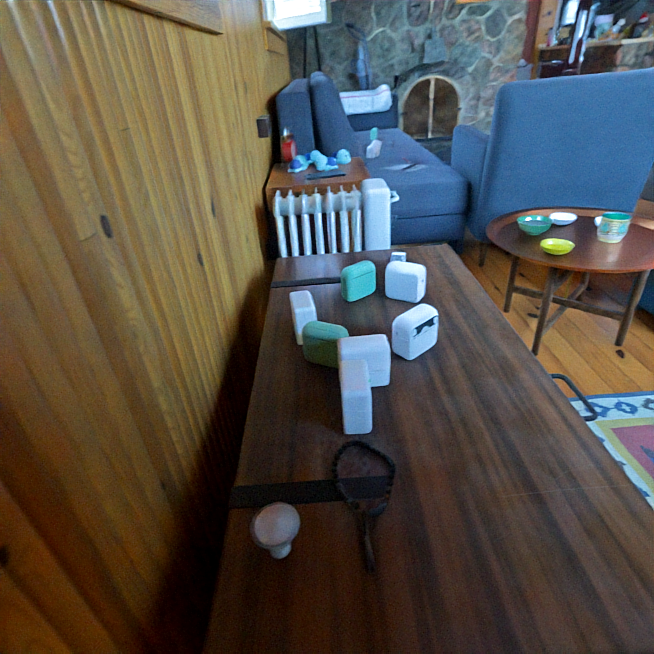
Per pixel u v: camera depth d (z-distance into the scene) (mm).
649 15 7326
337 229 1670
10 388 301
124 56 524
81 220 402
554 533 463
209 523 708
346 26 3913
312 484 535
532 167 1837
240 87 1325
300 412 650
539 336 1486
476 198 2066
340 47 4158
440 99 4623
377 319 868
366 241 1378
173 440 591
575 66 4102
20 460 305
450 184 2074
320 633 398
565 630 388
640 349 1525
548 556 443
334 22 4064
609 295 1861
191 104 787
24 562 303
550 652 375
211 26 916
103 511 404
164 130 638
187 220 710
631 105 1681
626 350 1526
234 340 981
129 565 443
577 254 1390
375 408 646
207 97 912
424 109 4220
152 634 486
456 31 4136
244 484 545
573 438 572
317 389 694
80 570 364
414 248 1178
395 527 481
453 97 4174
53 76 379
